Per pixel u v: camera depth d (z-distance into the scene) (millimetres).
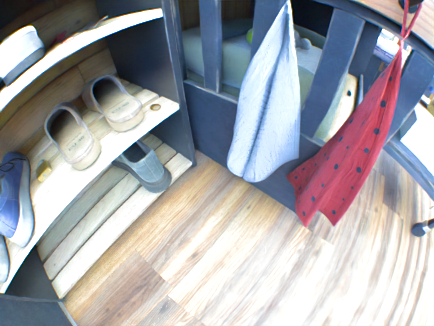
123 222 421
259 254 410
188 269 390
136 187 490
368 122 121
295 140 271
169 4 182
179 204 491
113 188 479
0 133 197
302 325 287
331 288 336
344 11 106
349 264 366
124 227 414
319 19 517
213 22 223
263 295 348
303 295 337
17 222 150
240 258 406
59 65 273
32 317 136
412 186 490
